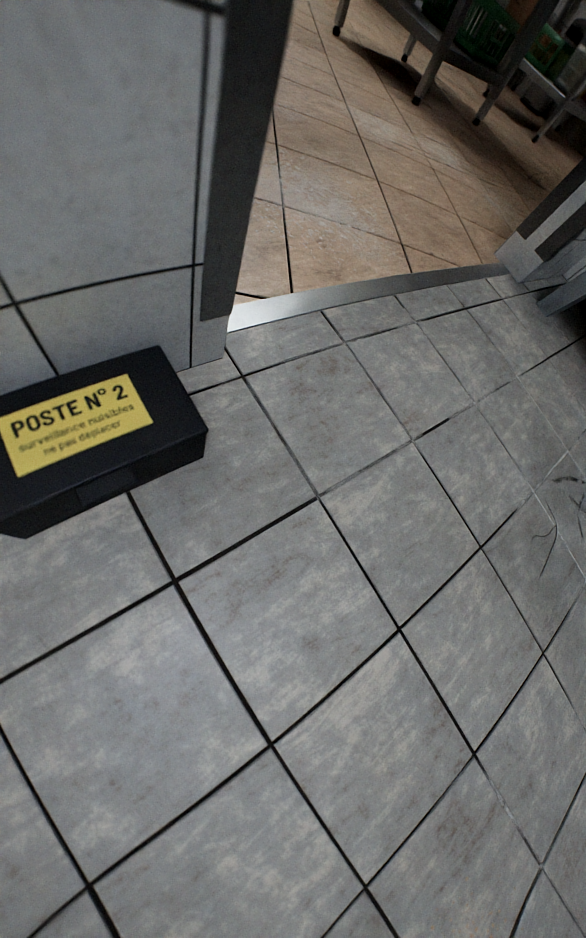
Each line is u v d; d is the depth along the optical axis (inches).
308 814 10.83
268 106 6.41
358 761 11.99
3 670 9.55
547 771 14.28
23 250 6.64
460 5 35.93
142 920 8.36
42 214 6.19
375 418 17.94
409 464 17.64
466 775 13.03
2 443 8.93
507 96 91.85
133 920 8.29
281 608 13.09
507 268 31.21
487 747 13.76
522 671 15.70
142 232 7.97
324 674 12.74
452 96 59.90
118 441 10.05
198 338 13.61
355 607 14.06
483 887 11.58
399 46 64.11
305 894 9.84
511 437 21.47
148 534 12.53
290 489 14.92
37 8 3.82
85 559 11.46
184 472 13.66
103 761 9.61
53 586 10.85
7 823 8.21
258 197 21.80
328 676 12.76
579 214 23.98
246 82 5.75
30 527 10.27
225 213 8.69
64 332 9.49
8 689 9.43
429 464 18.18
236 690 11.68
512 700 15.08
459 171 38.97
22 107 4.48
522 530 18.91
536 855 12.76
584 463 23.79
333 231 23.07
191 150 6.63
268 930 9.16
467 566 16.68
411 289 23.41
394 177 30.68
